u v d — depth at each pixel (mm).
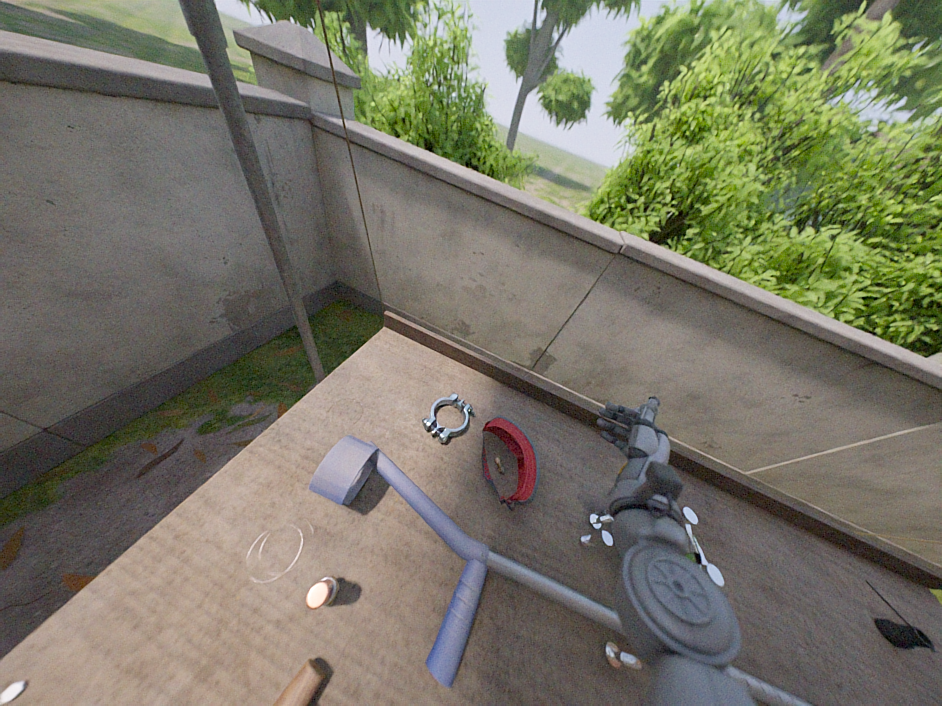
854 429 1134
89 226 693
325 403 460
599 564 402
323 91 1093
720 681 134
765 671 365
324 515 348
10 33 574
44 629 234
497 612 329
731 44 2257
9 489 766
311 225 1344
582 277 1127
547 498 452
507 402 583
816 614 443
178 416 1039
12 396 700
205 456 975
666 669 144
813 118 2041
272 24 993
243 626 266
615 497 251
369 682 263
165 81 693
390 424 467
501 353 1614
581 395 1604
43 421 774
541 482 470
